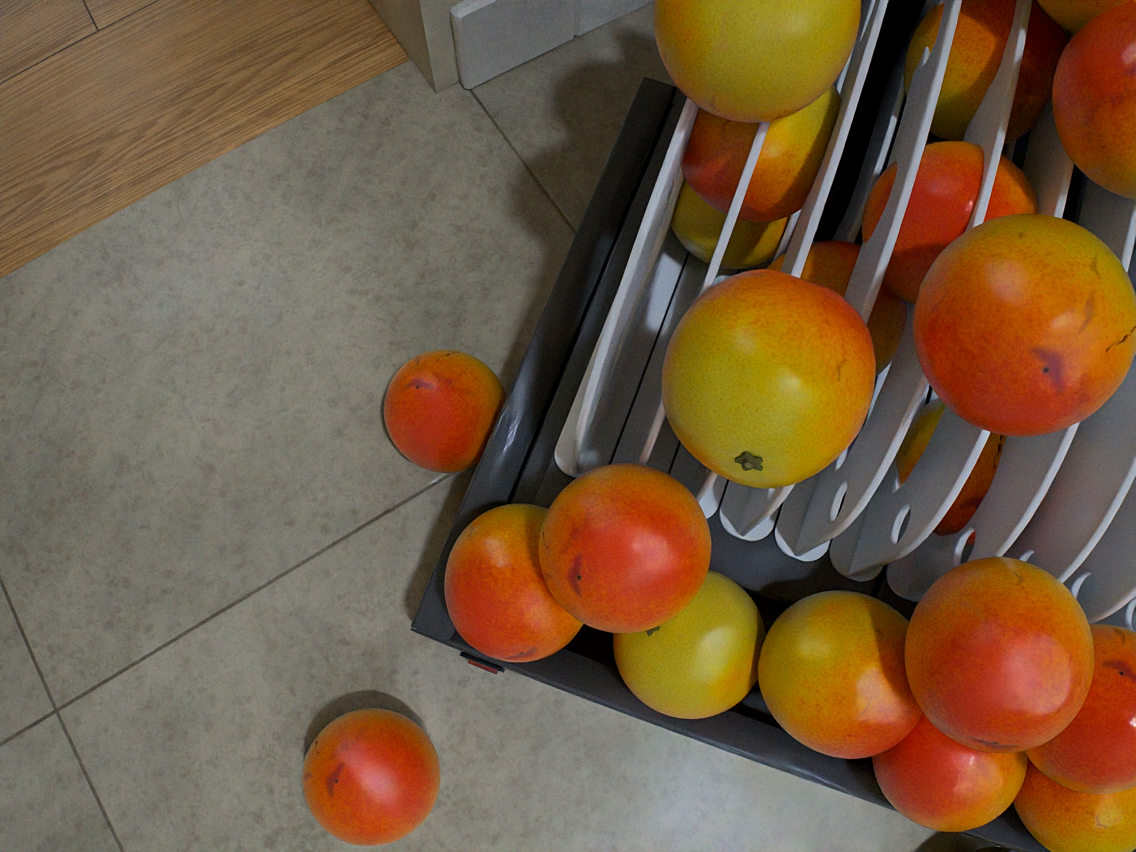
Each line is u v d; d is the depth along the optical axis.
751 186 0.369
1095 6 0.307
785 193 0.372
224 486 0.556
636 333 0.480
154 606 0.532
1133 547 0.351
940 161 0.342
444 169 0.630
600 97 0.652
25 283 0.598
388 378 0.580
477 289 0.601
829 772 0.437
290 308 0.594
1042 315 0.251
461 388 0.498
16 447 0.561
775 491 0.381
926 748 0.378
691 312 0.299
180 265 0.603
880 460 0.346
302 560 0.543
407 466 0.562
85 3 0.677
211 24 0.670
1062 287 0.251
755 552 0.448
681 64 0.296
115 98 0.647
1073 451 0.375
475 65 0.628
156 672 0.519
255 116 0.639
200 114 0.643
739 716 0.445
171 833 0.491
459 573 0.409
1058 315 0.250
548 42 0.652
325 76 0.651
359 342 0.588
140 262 0.604
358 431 0.569
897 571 0.443
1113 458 0.338
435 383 0.496
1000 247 0.265
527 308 0.598
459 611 0.407
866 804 0.504
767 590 0.442
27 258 0.601
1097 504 0.338
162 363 0.581
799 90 0.291
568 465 0.457
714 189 0.381
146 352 0.583
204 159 0.627
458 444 0.501
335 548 0.545
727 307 0.285
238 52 0.661
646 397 0.469
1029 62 0.360
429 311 0.596
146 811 0.494
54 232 0.607
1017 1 0.361
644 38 0.670
